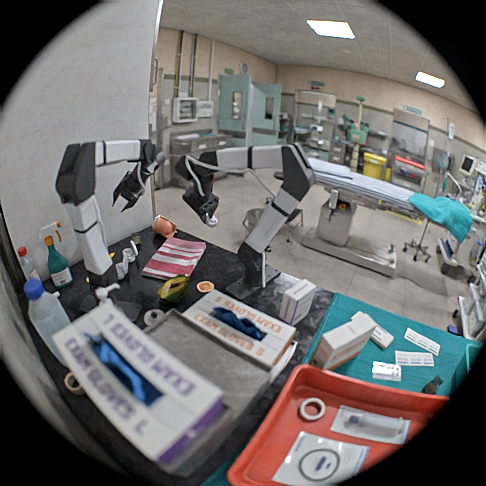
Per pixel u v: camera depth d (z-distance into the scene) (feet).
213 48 12.122
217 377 1.299
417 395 1.053
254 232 2.247
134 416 0.626
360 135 14.702
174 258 2.837
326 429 1.139
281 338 1.628
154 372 0.826
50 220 2.151
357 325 1.551
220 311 1.771
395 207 5.917
